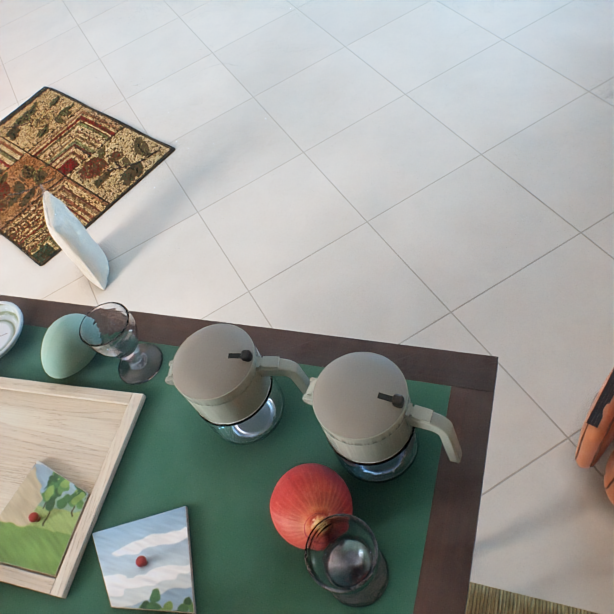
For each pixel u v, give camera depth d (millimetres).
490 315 1458
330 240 1716
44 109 2476
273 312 1617
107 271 1828
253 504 568
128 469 620
